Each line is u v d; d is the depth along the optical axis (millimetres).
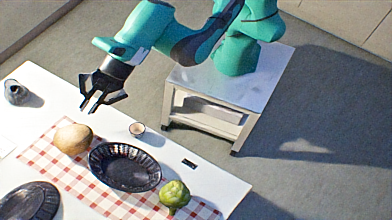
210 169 1584
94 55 2619
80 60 2597
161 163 1581
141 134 1574
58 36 2663
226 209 1522
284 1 2705
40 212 1426
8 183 1512
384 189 2361
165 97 2078
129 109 2474
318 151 2435
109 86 1175
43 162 1550
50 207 1449
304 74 2658
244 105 1895
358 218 2280
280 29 1631
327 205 2300
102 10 2773
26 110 1639
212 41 1190
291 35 2784
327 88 2624
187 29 1188
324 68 2688
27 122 1618
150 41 1150
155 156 1592
